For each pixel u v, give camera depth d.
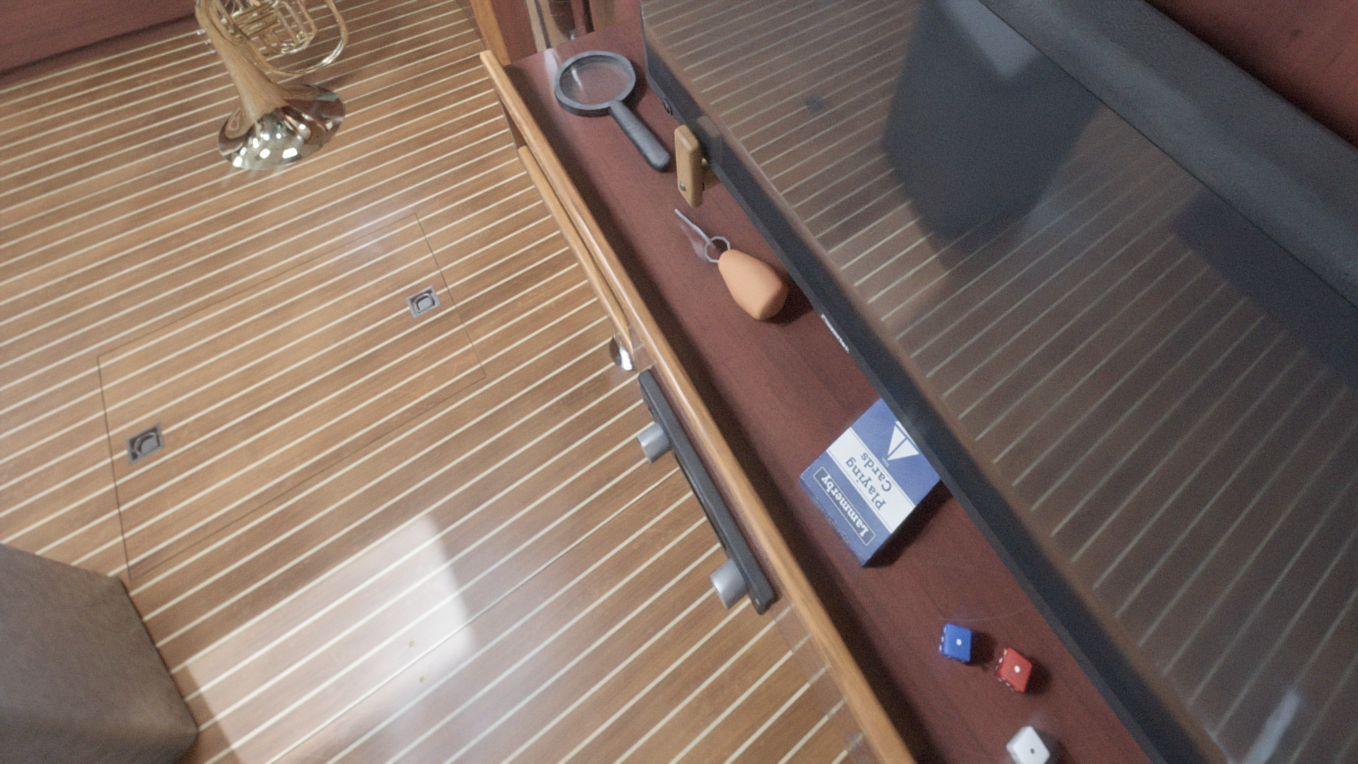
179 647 1.260
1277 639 0.219
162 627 1.275
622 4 0.840
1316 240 0.159
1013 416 0.294
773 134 0.382
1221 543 0.223
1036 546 0.324
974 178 0.250
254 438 1.485
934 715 0.431
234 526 1.384
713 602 1.378
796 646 0.524
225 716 1.208
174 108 1.986
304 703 1.231
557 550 1.408
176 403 1.513
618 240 0.612
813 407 0.538
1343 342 0.162
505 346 1.650
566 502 1.461
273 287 1.691
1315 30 0.229
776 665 1.327
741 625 1.360
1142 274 0.203
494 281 1.748
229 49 1.747
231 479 1.434
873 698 0.410
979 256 0.267
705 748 1.246
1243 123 0.173
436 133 2.014
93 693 1.013
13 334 1.566
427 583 1.356
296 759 1.184
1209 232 0.179
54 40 1.954
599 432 1.551
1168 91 0.179
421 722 1.231
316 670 1.261
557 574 1.383
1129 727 0.322
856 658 0.445
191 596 1.308
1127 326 0.217
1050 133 0.210
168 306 1.639
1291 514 0.195
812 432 0.526
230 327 1.623
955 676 0.444
